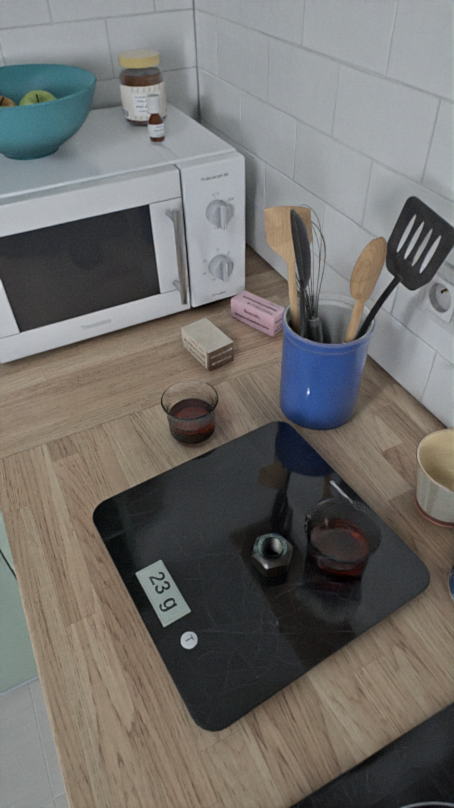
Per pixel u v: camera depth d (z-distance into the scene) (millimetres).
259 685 522
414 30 620
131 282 922
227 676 528
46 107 759
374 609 574
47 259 831
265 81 928
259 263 1145
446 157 637
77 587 628
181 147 890
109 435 798
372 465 749
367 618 567
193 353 921
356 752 505
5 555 964
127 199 820
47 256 828
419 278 636
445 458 695
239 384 873
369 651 570
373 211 785
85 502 713
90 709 535
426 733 509
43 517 698
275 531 644
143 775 495
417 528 676
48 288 861
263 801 479
